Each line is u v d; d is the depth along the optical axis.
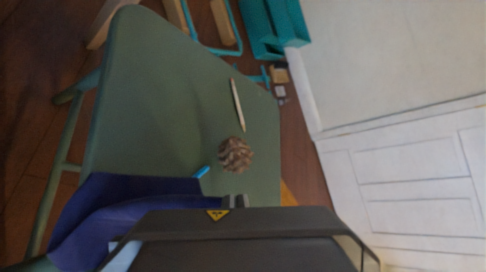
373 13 1.494
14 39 0.592
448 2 1.282
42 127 0.595
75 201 0.239
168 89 0.362
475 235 1.411
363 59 1.577
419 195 1.543
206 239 0.094
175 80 0.377
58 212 0.581
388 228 1.689
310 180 1.708
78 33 0.713
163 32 0.381
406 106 1.484
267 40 1.397
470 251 1.432
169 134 0.345
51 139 0.603
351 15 1.570
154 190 0.306
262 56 1.481
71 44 0.691
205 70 0.437
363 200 1.763
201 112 0.404
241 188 0.438
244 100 0.511
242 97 0.508
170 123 0.350
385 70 1.514
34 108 0.591
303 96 1.863
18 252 0.513
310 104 1.842
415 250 1.612
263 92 0.582
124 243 0.095
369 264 0.096
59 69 0.653
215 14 1.252
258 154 0.505
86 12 0.746
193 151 0.371
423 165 1.493
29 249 0.400
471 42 1.259
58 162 0.457
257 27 1.372
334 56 1.682
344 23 1.604
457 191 1.415
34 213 0.547
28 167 0.557
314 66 1.780
